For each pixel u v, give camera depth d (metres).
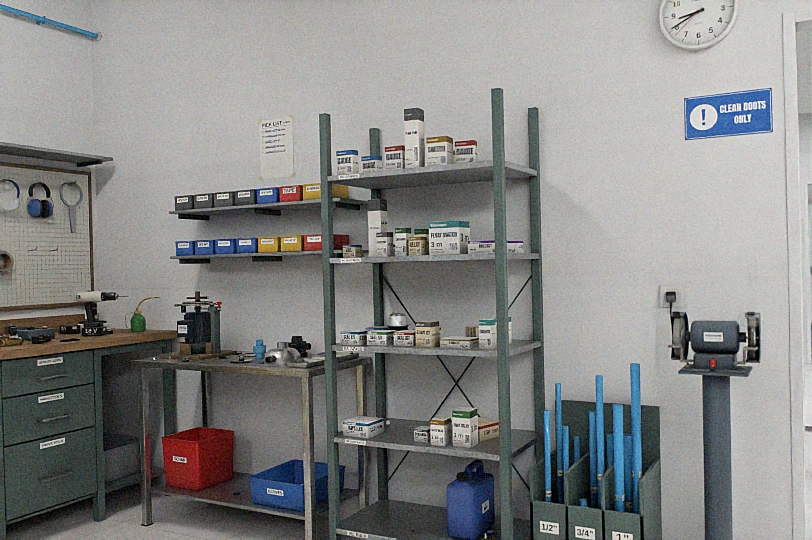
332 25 3.570
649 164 2.871
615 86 2.928
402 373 3.416
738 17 2.709
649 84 2.866
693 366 2.537
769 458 2.685
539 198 3.067
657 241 2.862
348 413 3.564
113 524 3.598
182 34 4.045
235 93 3.870
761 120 2.676
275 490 3.243
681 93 2.810
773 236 2.667
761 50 2.674
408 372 3.401
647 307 2.884
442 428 2.877
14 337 3.379
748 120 2.697
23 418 3.287
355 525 3.108
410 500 3.408
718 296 2.759
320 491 3.294
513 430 3.120
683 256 2.817
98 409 3.636
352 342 3.070
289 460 3.740
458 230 2.846
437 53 3.302
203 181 3.988
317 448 3.655
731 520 2.537
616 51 2.924
